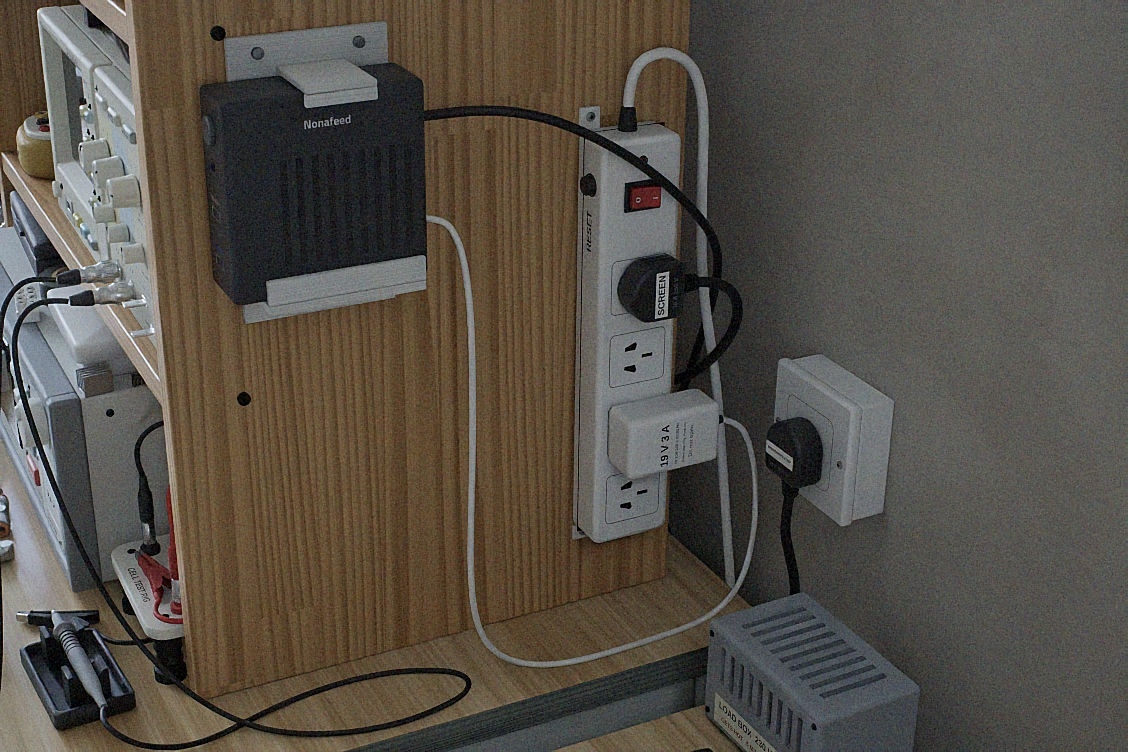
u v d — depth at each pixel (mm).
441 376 1084
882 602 1113
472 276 1067
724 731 1058
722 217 1203
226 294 959
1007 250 941
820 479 1089
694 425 1106
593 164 1046
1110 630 922
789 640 1027
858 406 1047
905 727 993
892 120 1011
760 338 1188
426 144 1017
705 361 1151
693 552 1333
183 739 1059
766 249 1160
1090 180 873
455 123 1021
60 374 1168
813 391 1078
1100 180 867
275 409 1039
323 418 1056
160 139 941
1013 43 905
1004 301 951
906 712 988
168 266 972
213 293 991
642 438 1090
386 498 1100
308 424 1053
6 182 1439
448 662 1139
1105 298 879
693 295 1260
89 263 1197
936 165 982
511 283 1082
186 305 986
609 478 1131
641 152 1045
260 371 1024
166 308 981
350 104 931
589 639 1165
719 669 1048
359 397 1062
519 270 1081
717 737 1068
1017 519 975
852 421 1047
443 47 998
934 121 976
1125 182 852
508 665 1136
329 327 1034
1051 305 917
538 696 1107
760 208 1157
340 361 1047
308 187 938
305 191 938
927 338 1019
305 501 1073
